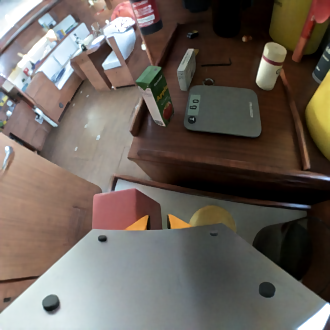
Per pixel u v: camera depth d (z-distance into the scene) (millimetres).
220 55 378
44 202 748
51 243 783
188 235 85
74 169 1648
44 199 748
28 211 627
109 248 67
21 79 1775
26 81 1593
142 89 231
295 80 281
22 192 591
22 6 974
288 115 253
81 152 1724
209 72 355
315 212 211
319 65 232
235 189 331
